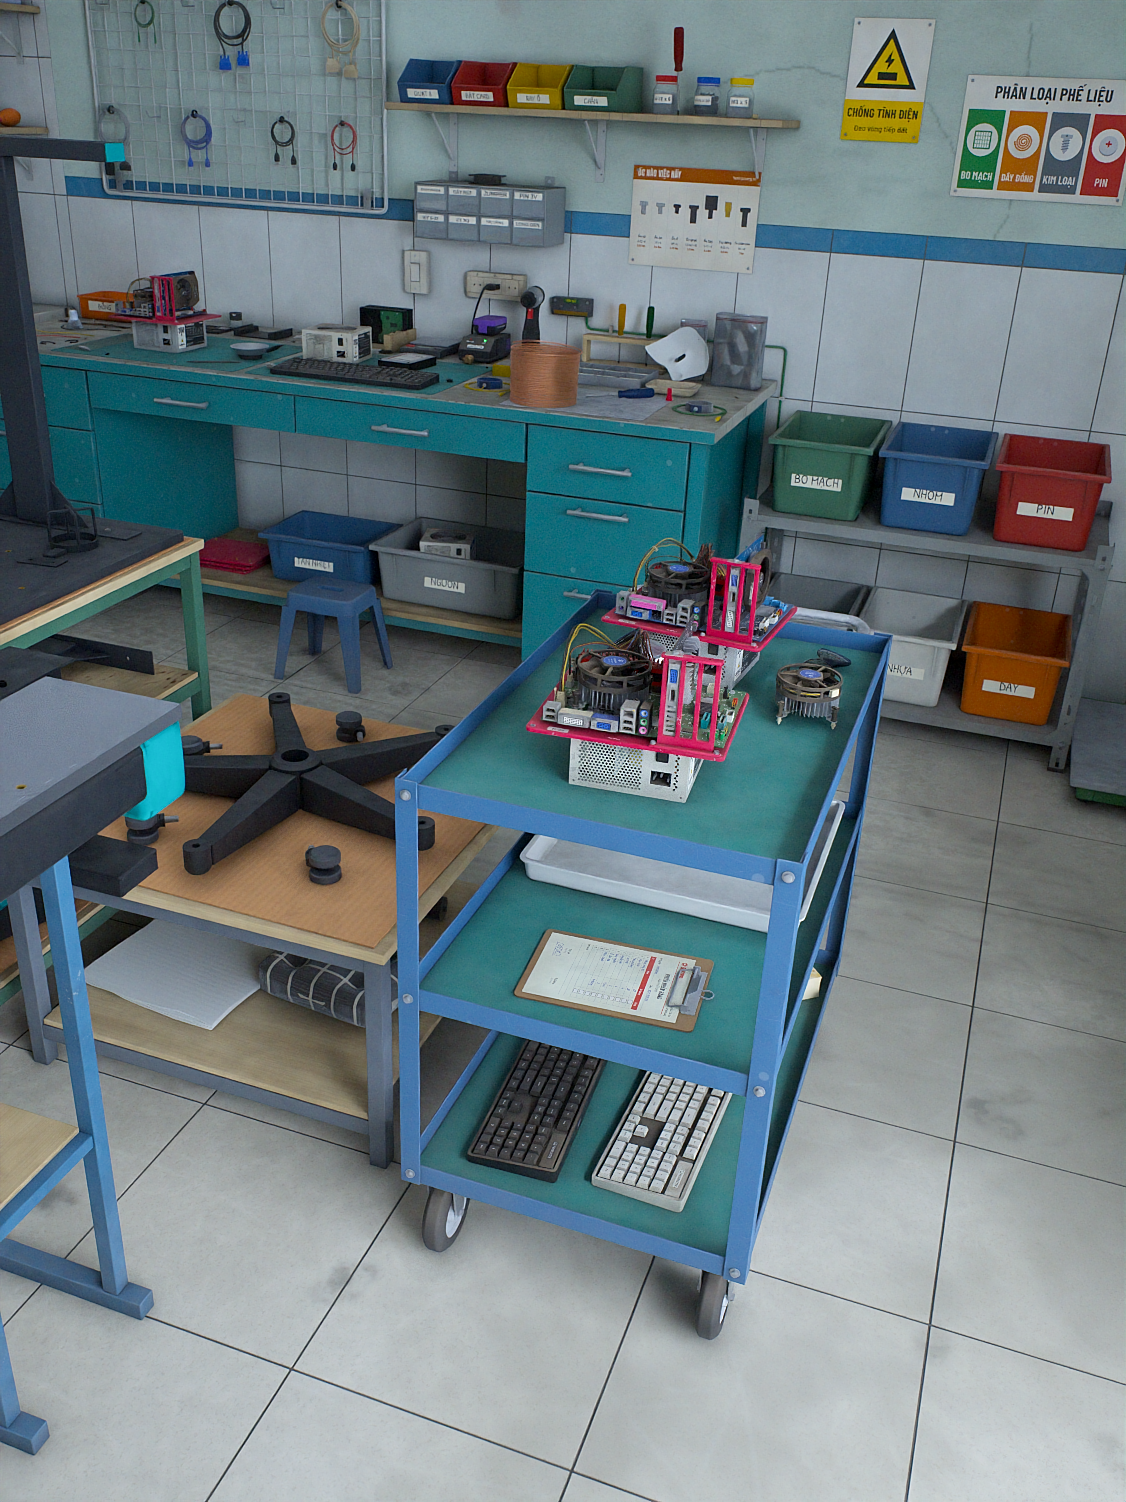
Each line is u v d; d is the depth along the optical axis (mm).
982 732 3535
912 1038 2473
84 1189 2058
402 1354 1811
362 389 3441
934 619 3854
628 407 3361
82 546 2444
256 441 4466
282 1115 2223
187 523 4307
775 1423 1738
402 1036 1777
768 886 2049
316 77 3900
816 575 3984
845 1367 1820
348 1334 1837
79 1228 1987
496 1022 1714
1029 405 3590
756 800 1661
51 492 2560
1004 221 3433
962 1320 1899
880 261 3574
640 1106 2009
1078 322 3468
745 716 1888
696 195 3664
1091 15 3193
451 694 3808
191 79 4034
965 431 3621
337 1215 2030
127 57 4077
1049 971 2685
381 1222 2021
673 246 3740
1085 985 2646
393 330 4006
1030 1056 2439
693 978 1810
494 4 3649
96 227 4349
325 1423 1713
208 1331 1832
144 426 4007
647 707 1577
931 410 3682
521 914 1957
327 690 3799
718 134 3585
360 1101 2115
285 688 3800
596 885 2001
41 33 4142
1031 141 3337
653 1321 1876
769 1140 1984
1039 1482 1678
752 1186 1673
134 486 4015
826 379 3745
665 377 3756
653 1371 1802
